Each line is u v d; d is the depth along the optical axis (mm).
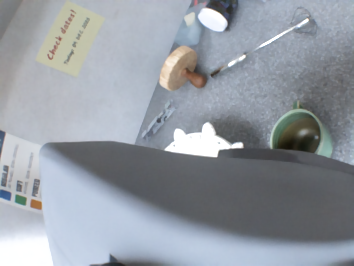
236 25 471
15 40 445
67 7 508
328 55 269
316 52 288
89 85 593
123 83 650
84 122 601
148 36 669
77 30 541
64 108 562
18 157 495
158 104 643
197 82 477
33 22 464
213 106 451
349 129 221
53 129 551
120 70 638
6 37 426
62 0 497
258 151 93
